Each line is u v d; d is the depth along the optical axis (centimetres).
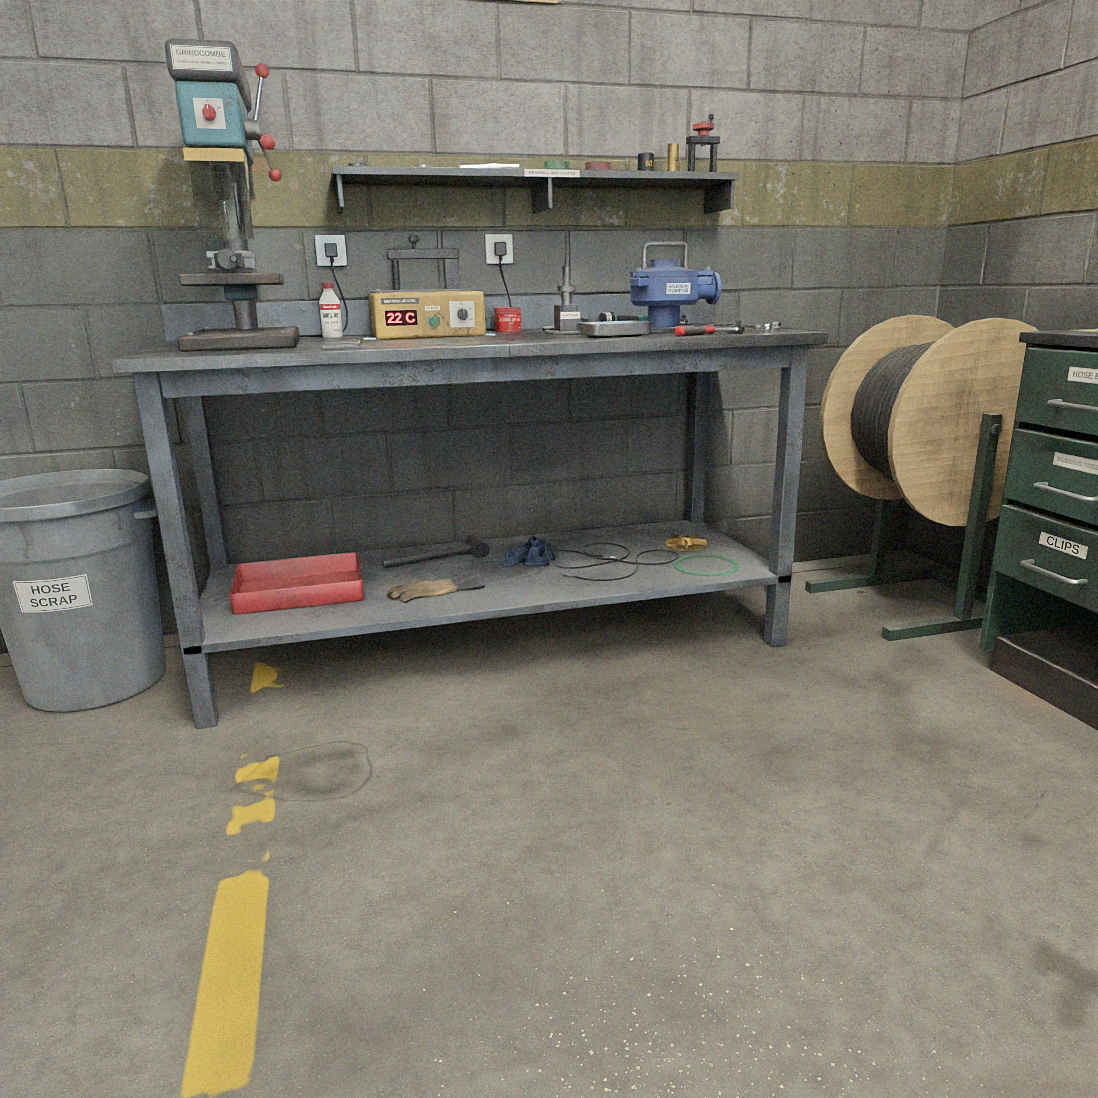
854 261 282.0
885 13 259.6
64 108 211.0
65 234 219.1
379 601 220.0
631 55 243.3
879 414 243.6
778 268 275.4
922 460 231.8
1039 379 192.6
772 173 265.2
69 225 219.1
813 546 312.4
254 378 181.8
